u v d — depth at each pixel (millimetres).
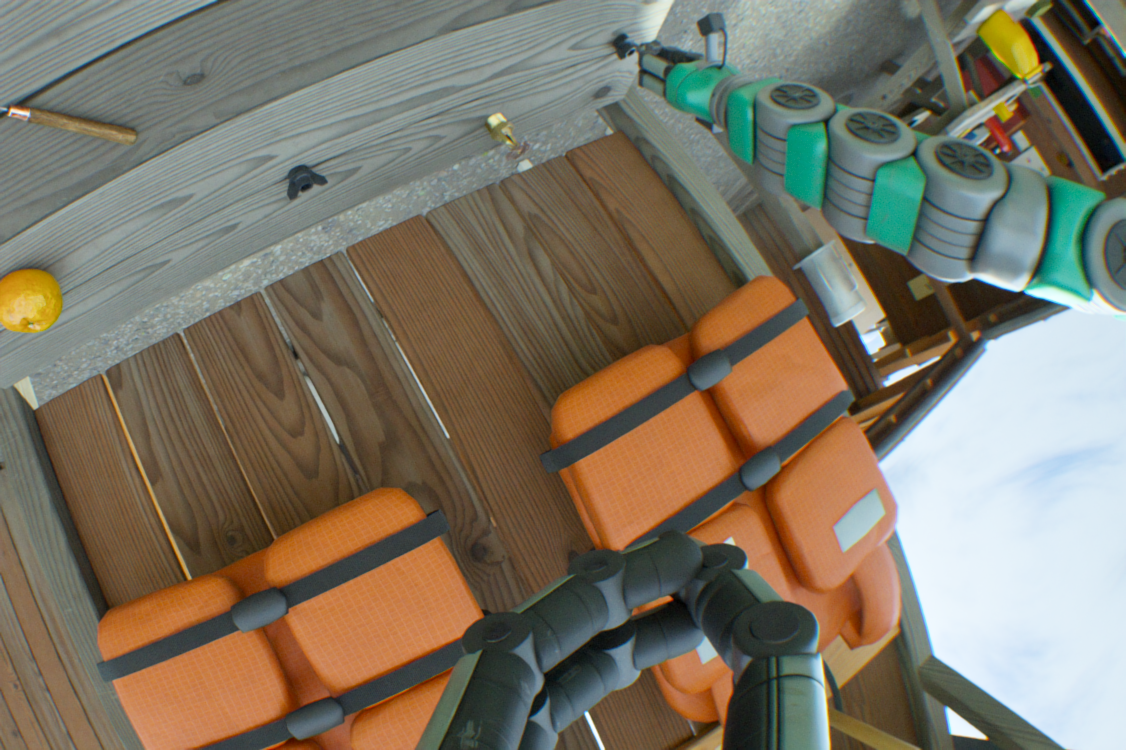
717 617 114
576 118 1787
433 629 518
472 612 519
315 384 719
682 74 441
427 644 515
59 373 1889
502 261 724
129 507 715
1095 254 150
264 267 1891
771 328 527
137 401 742
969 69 1675
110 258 584
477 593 647
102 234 540
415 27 450
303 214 681
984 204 212
